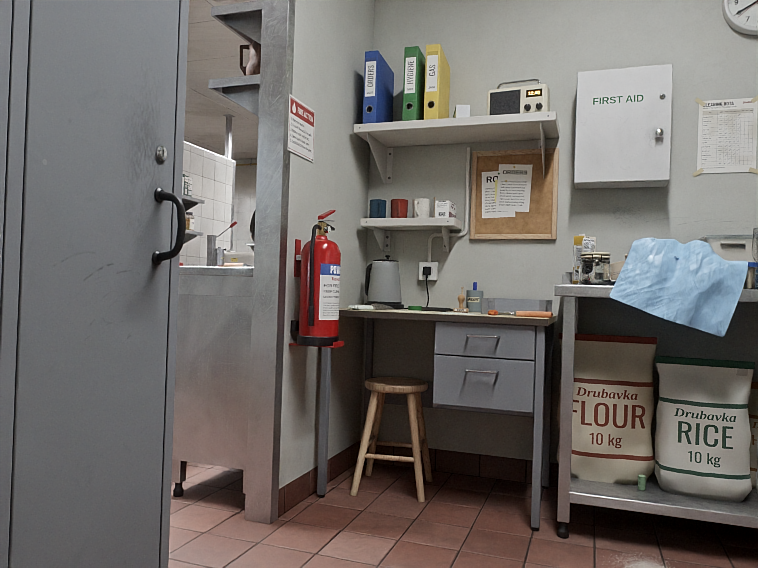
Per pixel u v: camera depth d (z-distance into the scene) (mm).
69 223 718
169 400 898
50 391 699
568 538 2074
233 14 2359
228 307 2269
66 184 712
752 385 2239
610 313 2569
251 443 2141
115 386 795
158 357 872
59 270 706
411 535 2053
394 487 2558
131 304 818
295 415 2273
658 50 2529
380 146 2819
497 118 2452
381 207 2753
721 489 2013
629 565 1875
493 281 2734
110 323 783
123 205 799
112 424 791
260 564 1800
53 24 689
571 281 2453
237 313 2256
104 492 781
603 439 2185
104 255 771
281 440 2174
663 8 2526
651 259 1974
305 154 2283
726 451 2012
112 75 775
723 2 2427
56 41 694
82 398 743
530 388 2136
